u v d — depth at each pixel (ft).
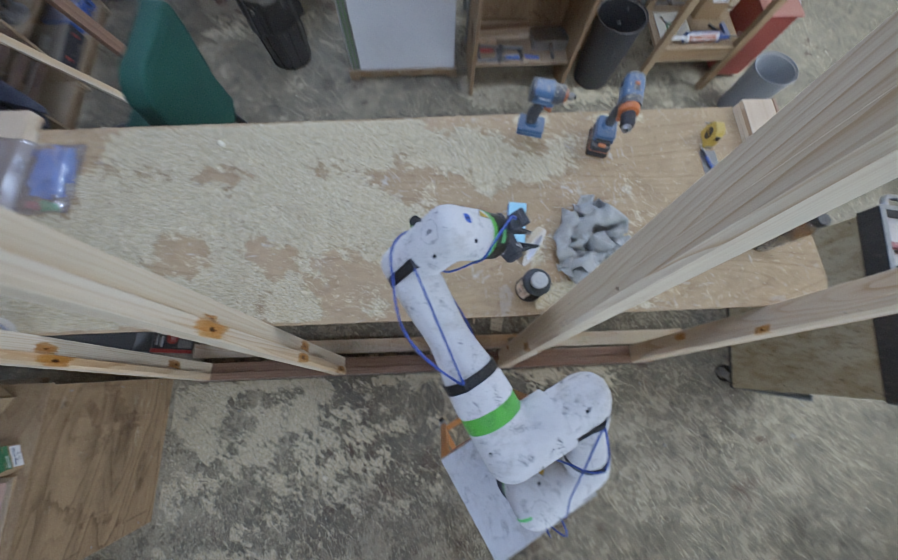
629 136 3.970
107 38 6.997
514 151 3.915
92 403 4.592
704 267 1.430
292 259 3.566
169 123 4.568
